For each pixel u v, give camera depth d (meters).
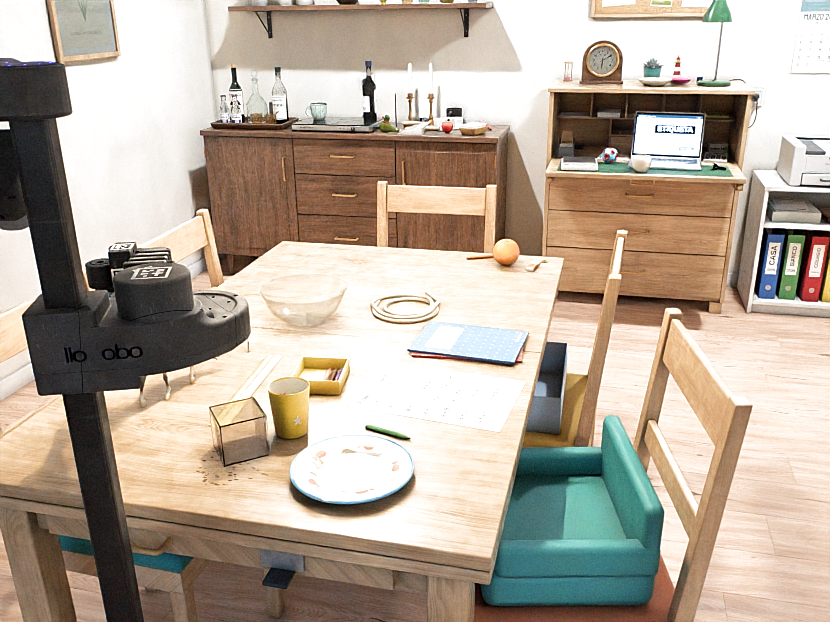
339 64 4.402
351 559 1.144
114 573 0.987
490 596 1.355
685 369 1.408
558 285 2.153
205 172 4.627
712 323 3.807
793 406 3.022
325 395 1.538
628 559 1.318
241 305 0.972
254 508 1.195
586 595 1.349
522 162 4.346
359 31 4.310
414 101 4.373
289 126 4.334
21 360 3.270
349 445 1.333
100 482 0.939
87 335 0.854
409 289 2.101
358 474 1.267
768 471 2.609
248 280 2.189
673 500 1.402
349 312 1.950
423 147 3.991
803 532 2.309
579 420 1.852
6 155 0.904
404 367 1.648
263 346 1.763
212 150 4.285
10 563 1.388
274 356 1.705
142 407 1.502
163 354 0.881
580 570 1.327
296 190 4.247
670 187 3.753
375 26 4.279
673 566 2.179
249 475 1.279
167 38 4.133
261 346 1.763
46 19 3.258
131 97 3.868
